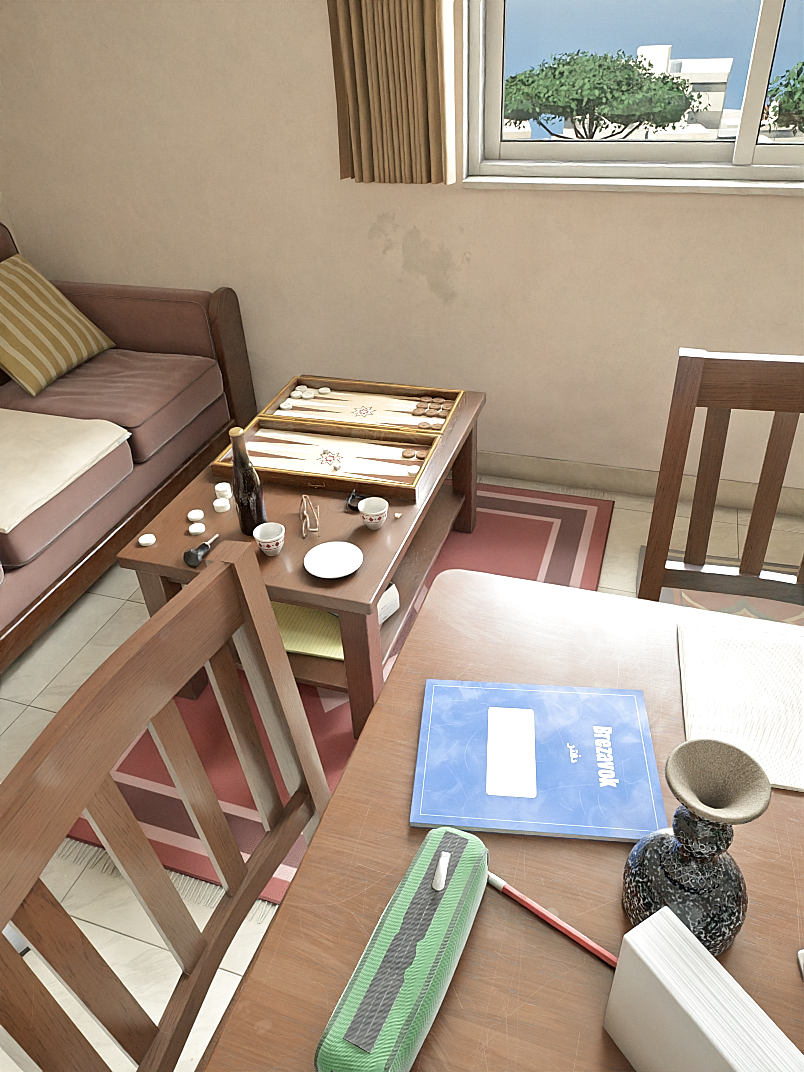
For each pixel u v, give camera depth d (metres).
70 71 2.269
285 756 0.895
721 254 1.990
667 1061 0.472
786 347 2.068
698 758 0.537
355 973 0.530
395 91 1.933
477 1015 0.550
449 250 2.210
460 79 1.954
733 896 0.559
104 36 2.179
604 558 2.196
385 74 1.913
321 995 0.566
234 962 1.331
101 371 2.383
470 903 0.574
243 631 0.790
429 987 0.523
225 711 0.790
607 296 2.142
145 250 2.532
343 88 2.025
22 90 2.351
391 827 0.676
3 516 1.719
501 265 2.187
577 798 0.682
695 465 2.343
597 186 1.975
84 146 2.391
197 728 1.751
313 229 2.306
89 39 2.198
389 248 2.264
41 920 0.581
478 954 0.584
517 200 2.075
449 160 1.986
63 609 1.922
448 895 0.568
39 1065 0.556
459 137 2.032
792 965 0.567
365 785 0.713
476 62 1.965
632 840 0.651
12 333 2.236
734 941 0.583
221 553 0.752
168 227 2.457
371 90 1.942
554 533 2.295
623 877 0.604
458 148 2.048
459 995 0.561
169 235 2.472
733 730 0.737
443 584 0.944
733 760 0.531
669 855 0.569
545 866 0.639
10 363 2.213
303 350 2.556
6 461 1.911
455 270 2.238
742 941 0.583
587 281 2.136
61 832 0.585
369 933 0.601
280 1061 0.532
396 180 2.050
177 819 1.560
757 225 1.927
